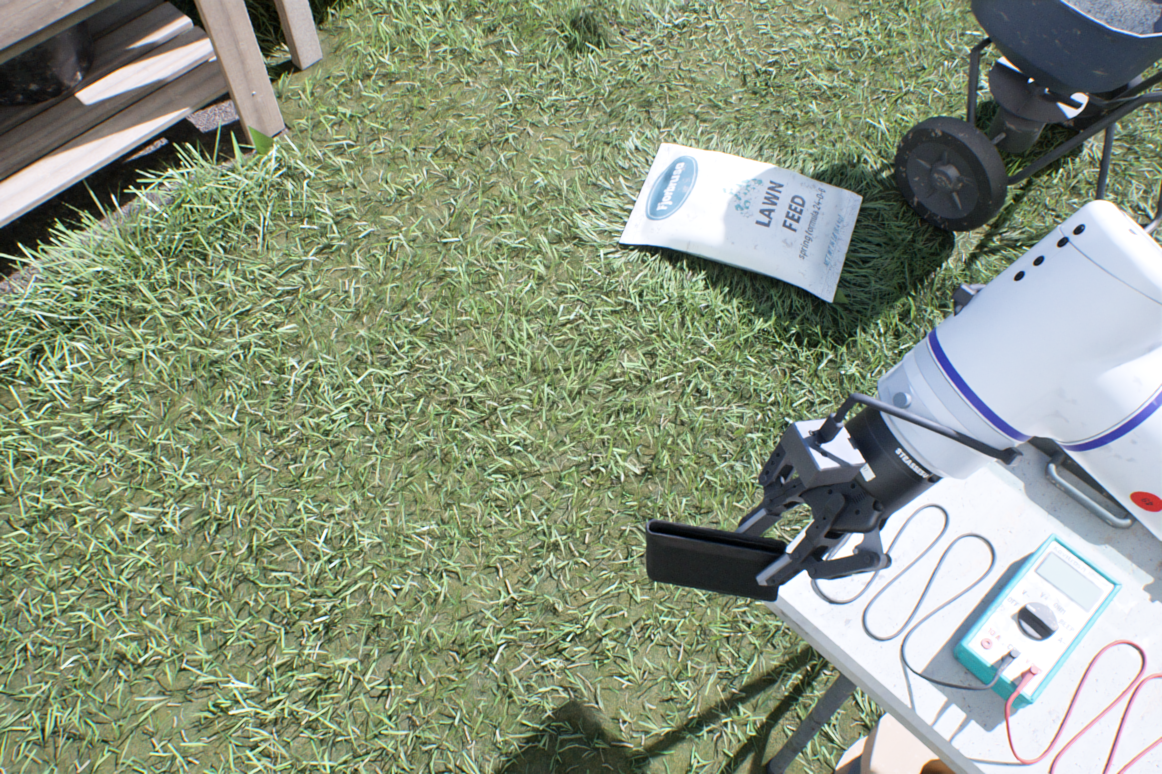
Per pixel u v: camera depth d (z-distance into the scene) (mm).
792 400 2042
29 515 1899
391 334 2108
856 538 1099
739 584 883
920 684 1022
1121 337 656
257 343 2093
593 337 2110
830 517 790
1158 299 640
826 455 722
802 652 1789
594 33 2562
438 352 2018
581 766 1690
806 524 1849
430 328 2110
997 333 687
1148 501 703
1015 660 1001
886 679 1024
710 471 1945
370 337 2104
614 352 2076
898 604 1063
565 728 1720
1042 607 1023
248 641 1782
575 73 2491
